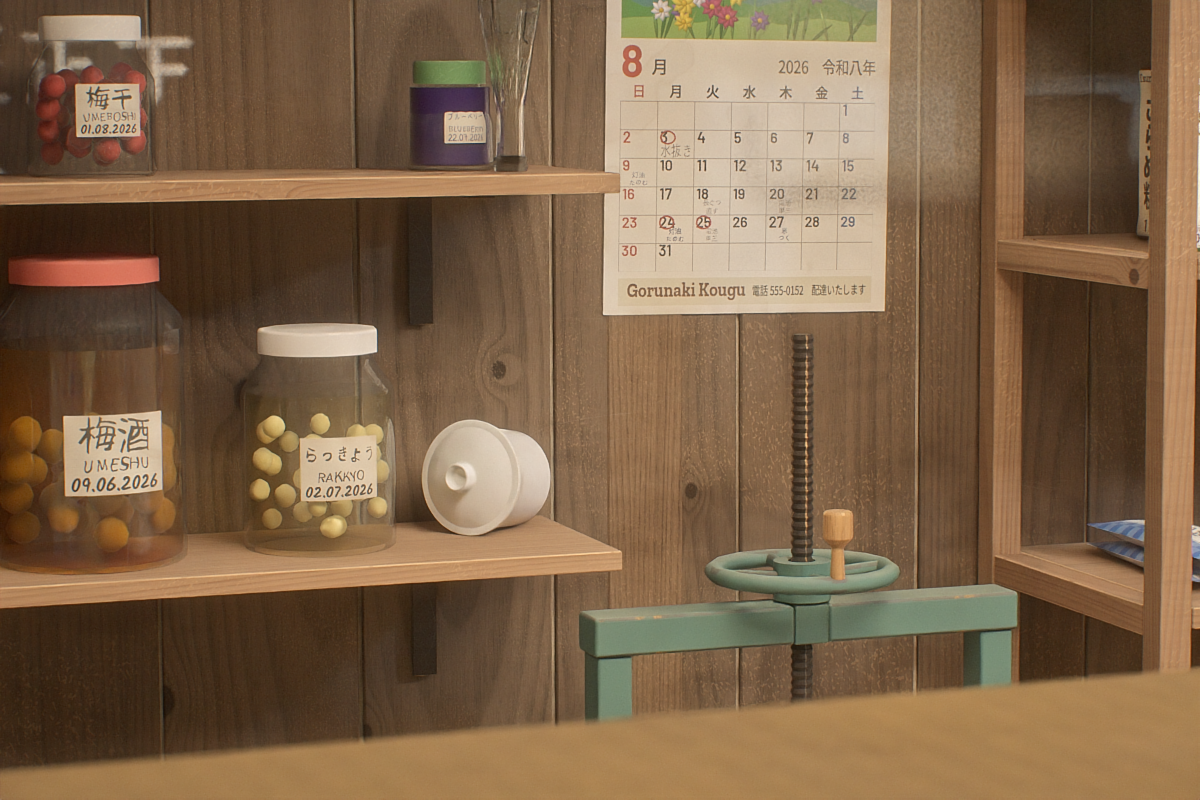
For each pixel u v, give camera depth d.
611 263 2.993
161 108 2.838
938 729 0.405
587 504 3.014
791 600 2.740
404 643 2.966
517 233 2.962
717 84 3.010
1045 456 3.172
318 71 2.883
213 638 2.905
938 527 3.140
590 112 2.974
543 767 0.385
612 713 2.693
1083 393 3.179
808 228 3.057
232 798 0.369
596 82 2.973
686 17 2.993
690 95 3.002
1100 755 0.390
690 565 3.056
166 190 2.599
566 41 2.959
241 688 2.918
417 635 2.958
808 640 2.743
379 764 0.387
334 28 2.884
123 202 2.589
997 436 3.106
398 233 2.923
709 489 3.054
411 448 2.949
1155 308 2.781
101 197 2.582
